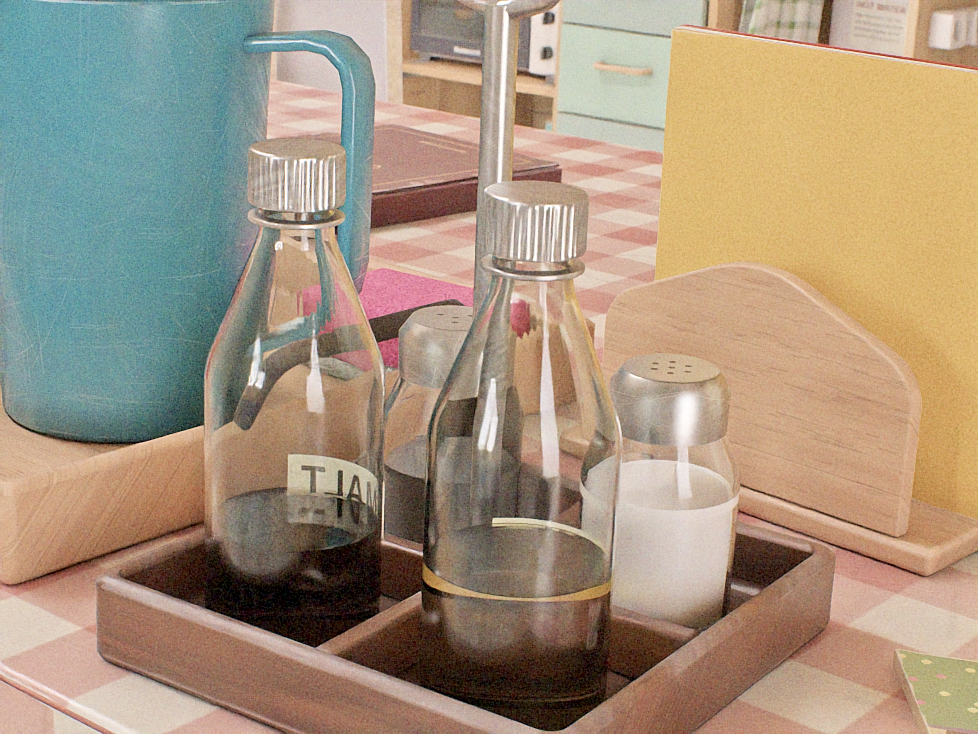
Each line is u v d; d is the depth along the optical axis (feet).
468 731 1.617
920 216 2.226
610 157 4.499
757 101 2.356
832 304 2.204
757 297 2.255
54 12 2.222
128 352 2.373
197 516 2.220
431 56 14.079
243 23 2.319
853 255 2.300
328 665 1.699
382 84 6.674
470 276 3.380
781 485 2.285
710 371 1.896
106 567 2.099
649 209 3.970
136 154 2.285
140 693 1.819
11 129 2.302
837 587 2.129
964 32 11.373
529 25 13.274
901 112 2.217
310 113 4.905
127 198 2.302
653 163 4.450
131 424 2.408
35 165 2.300
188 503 2.204
